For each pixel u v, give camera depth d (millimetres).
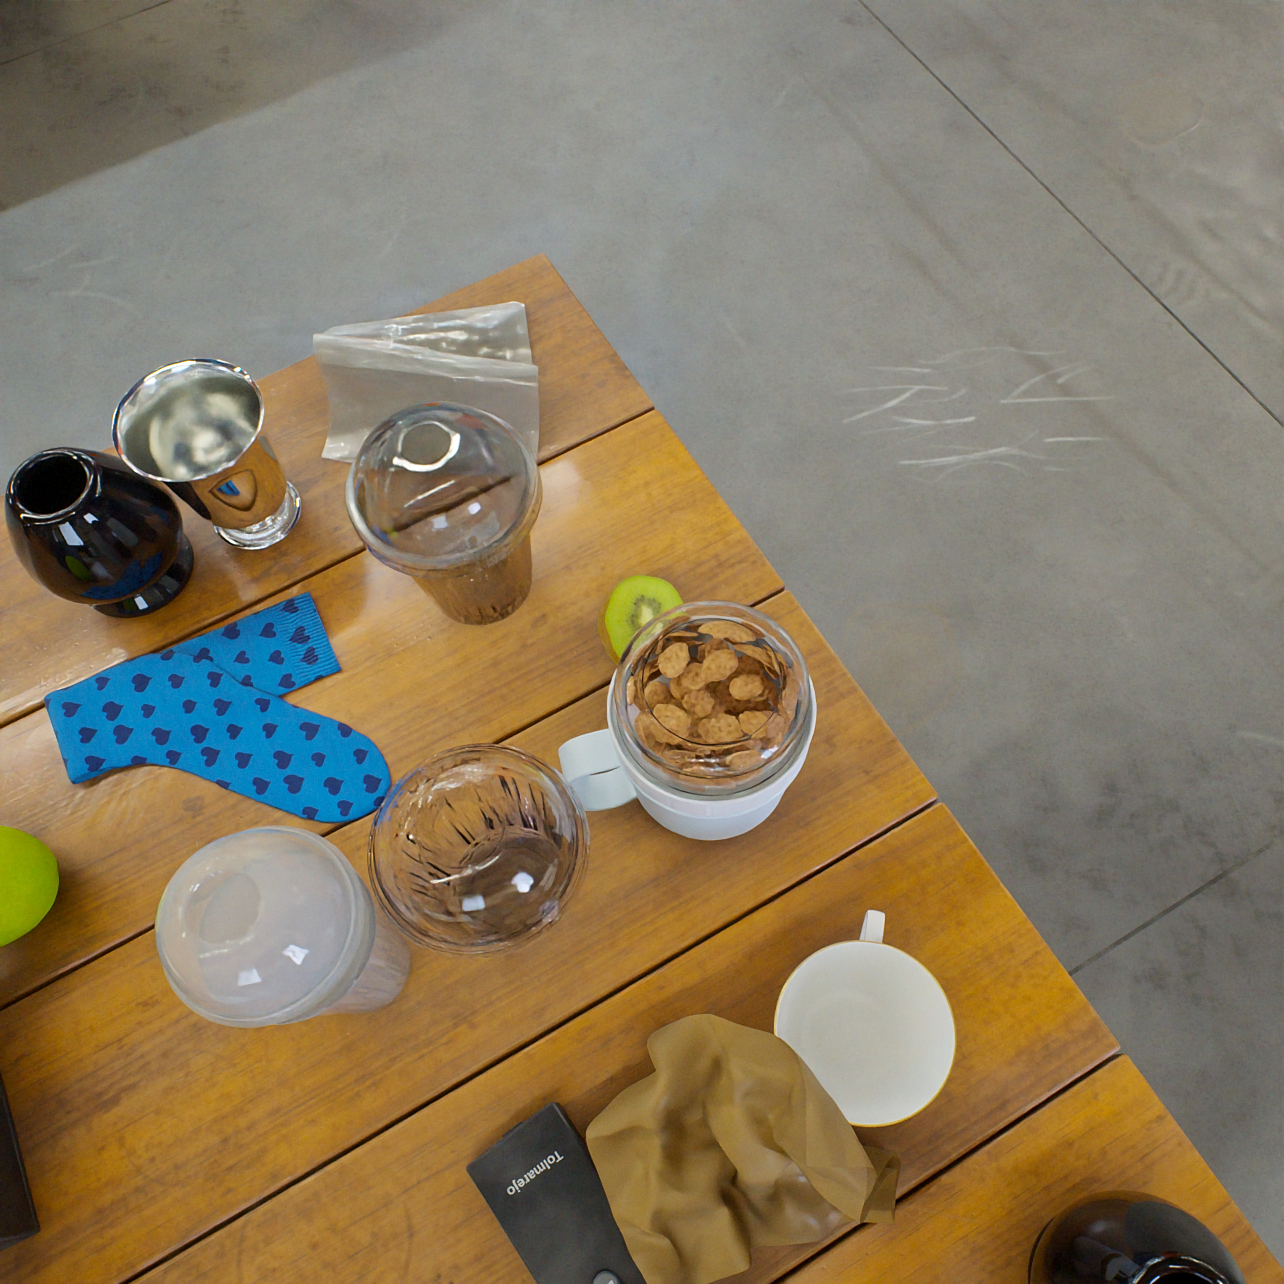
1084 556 1525
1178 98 1861
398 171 1829
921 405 1628
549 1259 521
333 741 645
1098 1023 579
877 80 1891
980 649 1473
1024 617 1490
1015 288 1710
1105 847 1366
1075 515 1551
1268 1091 1253
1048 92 1873
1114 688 1448
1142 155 1813
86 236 1787
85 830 630
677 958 596
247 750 644
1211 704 1437
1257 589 1500
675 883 611
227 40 1960
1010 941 596
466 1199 552
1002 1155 555
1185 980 1302
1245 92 1864
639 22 1958
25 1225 539
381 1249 544
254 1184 556
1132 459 1585
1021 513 1553
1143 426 1606
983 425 1612
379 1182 555
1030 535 1539
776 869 613
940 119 1853
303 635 672
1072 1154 554
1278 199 1770
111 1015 589
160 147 1861
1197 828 1373
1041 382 1640
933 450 1597
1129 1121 560
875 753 639
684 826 580
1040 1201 546
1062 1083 568
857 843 619
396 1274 539
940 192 1789
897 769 635
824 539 1543
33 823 632
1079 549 1529
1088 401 1625
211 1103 571
